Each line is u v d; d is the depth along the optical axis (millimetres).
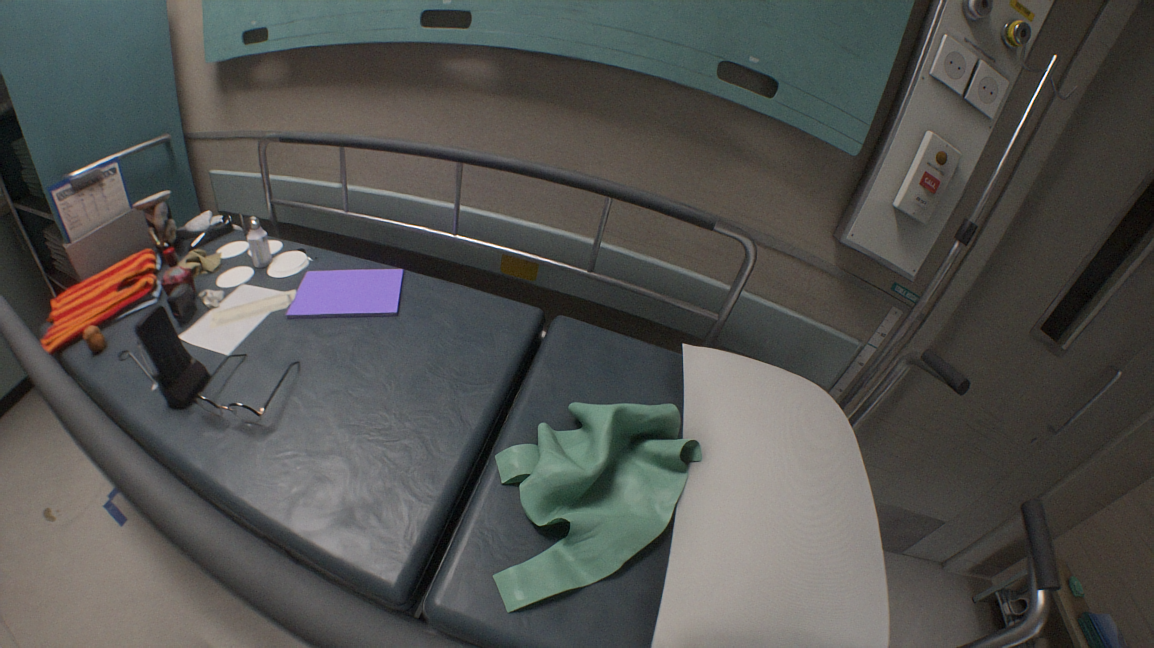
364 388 588
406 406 576
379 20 603
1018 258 472
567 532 470
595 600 409
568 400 638
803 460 441
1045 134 293
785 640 317
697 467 493
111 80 554
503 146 776
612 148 715
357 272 808
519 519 474
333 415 540
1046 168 336
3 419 905
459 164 730
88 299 596
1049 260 425
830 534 371
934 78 353
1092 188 287
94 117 560
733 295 726
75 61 430
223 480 425
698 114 617
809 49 438
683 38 508
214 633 767
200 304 671
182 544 140
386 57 691
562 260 890
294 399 547
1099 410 491
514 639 368
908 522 1103
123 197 698
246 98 818
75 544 751
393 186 908
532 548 448
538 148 759
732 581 354
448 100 734
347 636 130
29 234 807
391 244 999
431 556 440
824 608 322
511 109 717
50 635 524
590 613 397
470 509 479
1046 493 730
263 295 720
